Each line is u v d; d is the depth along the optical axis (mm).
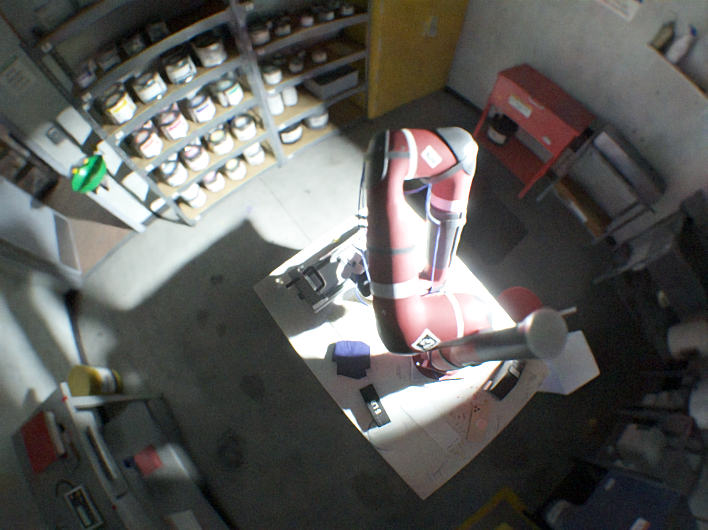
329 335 965
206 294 1910
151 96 1081
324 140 2396
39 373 1133
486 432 839
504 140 2092
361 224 1110
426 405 878
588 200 1864
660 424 1315
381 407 845
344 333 964
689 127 911
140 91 1025
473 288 1022
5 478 510
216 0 1032
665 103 978
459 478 1479
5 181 1283
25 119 767
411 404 880
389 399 890
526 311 1349
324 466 1526
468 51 2069
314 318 985
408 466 807
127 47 797
